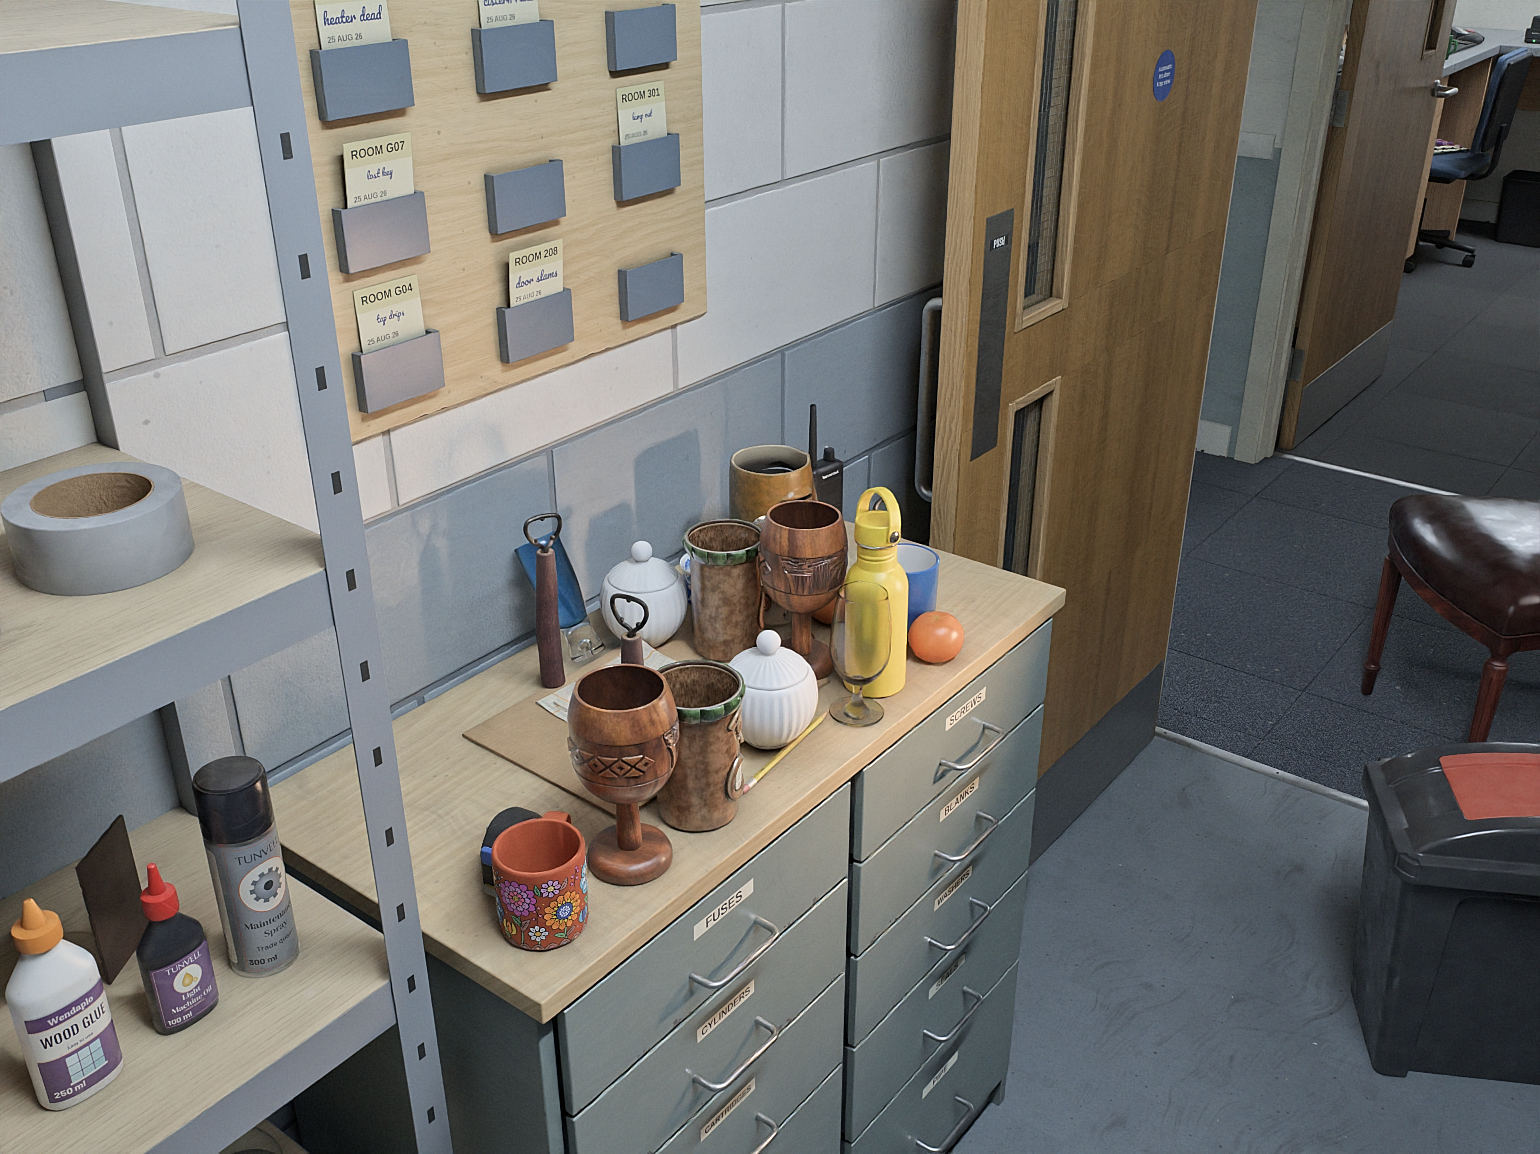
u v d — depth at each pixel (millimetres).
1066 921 2644
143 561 1002
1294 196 4164
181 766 1384
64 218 1142
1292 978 2511
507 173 1497
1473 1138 2204
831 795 1516
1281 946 2583
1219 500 4295
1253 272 4332
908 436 2350
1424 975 2201
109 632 947
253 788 1135
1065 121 2104
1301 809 2943
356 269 1381
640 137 1652
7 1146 1051
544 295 1590
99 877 1174
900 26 2016
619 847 1357
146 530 997
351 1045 1187
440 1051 1362
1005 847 1945
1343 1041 2380
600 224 1645
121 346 1239
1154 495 2748
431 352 1483
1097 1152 2183
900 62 2040
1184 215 2486
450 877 1351
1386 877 2228
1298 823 2901
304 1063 1149
